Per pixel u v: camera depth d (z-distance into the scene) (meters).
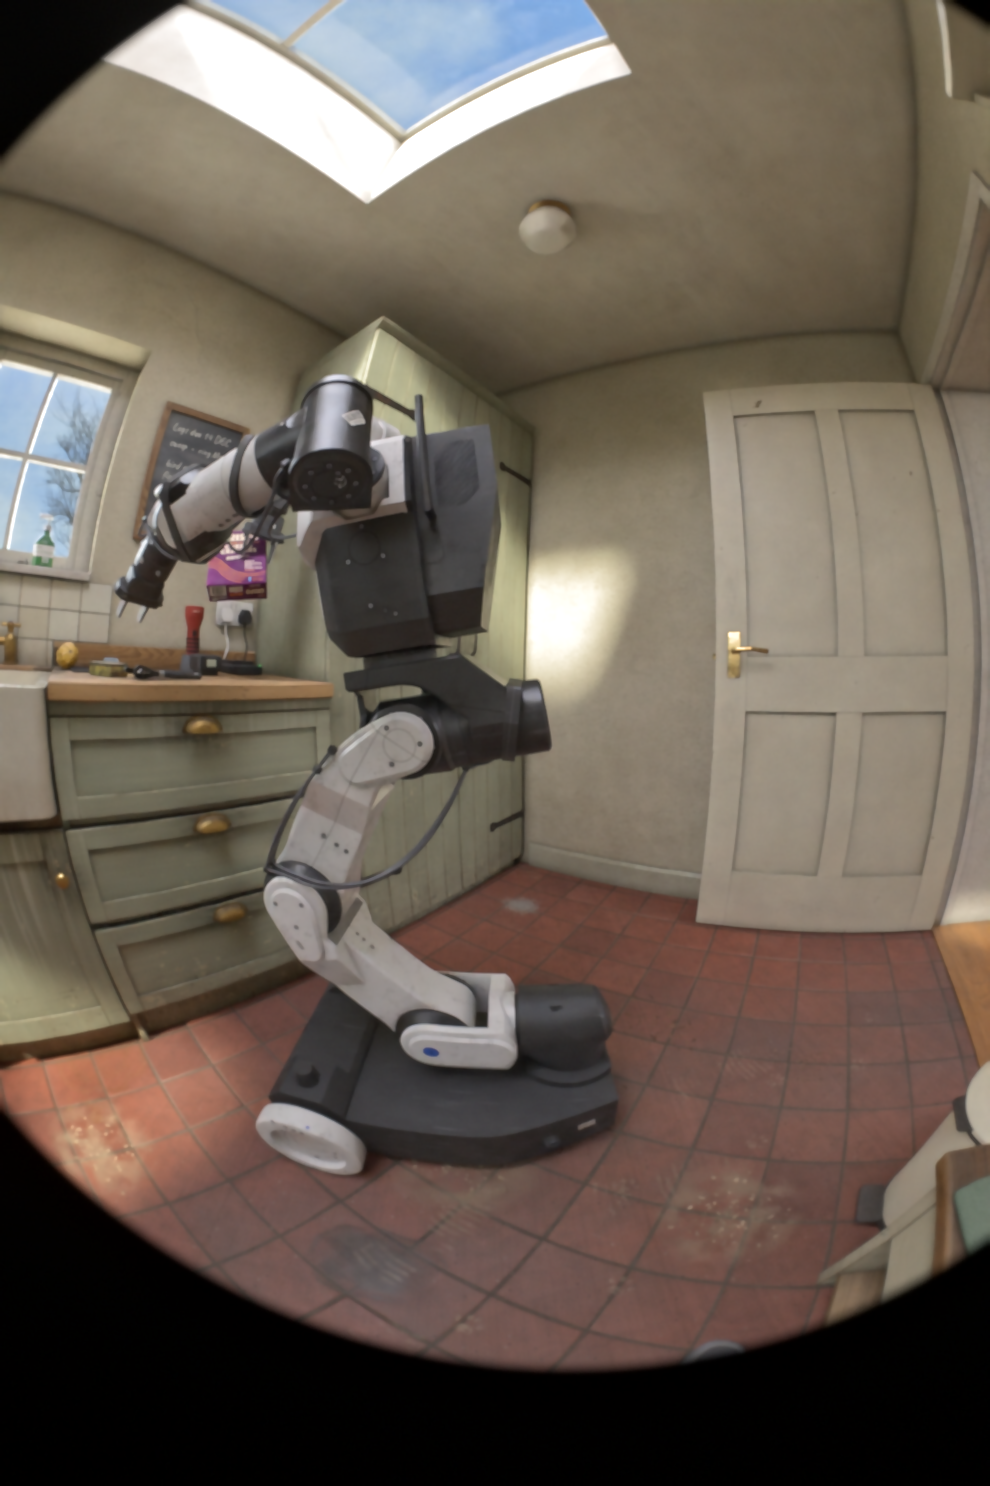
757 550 1.435
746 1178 0.343
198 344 1.010
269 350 1.284
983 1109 0.155
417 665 0.607
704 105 0.560
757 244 1.075
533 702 0.636
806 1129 0.431
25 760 0.371
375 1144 0.380
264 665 1.328
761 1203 0.269
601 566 1.903
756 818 1.373
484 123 0.690
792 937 1.224
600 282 1.379
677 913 1.498
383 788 0.675
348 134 0.721
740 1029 0.818
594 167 0.837
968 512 1.121
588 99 0.583
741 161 0.737
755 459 1.446
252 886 0.823
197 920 0.665
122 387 0.882
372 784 0.574
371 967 0.577
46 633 0.674
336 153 0.721
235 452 0.422
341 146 0.723
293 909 0.524
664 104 0.579
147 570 0.612
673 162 0.789
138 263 0.671
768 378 1.595
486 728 0.615
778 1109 0.513
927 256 0.767
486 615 0.683
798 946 1.162
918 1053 0.525
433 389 1.460
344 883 0.531
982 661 1.081
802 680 1.336
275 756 0.952
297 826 0.582
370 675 0.598
